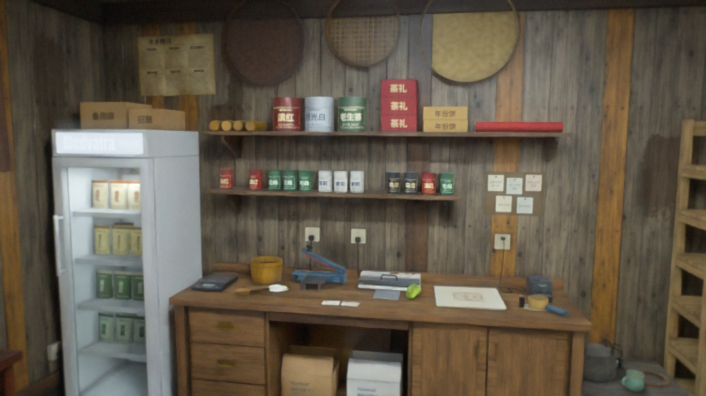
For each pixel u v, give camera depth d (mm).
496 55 2966
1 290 2639
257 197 3312
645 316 2986
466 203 3092
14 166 2701
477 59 2986
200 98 3307
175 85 3325
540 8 2880
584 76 2907
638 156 2903
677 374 2989
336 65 3138
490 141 3031
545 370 2524
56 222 2774
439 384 2623
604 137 2923
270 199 3299
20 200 2745
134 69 3364
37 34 2829
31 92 2799
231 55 3233
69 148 2782
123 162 2732
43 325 2926
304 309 2668
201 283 2964
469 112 3034
